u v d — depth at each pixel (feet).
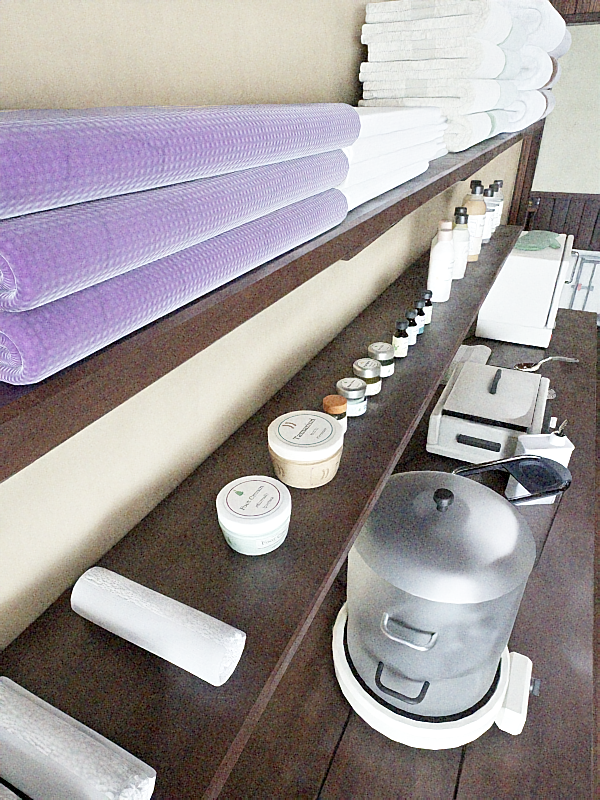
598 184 13.446
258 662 1.377
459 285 4.022
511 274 6.542
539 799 2.495
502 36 2.503
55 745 1.085
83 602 1.419
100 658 1.395
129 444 1.730
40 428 0.517
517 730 2.669
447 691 2.503
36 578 1.495
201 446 2.132
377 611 2.392
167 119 0.584
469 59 2.211
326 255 1.060
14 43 1.117
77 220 0.499
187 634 1.312
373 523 2.433
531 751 2.676
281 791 2.541
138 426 1.751
